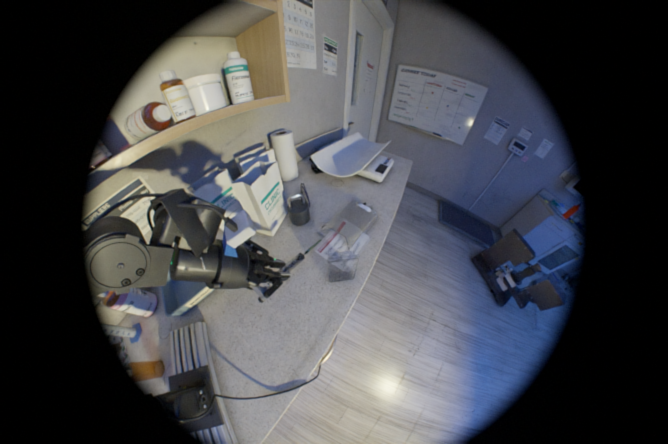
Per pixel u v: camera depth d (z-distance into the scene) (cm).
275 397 18.1
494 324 86.4
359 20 52.3
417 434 42.9
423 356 81.1
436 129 139.7
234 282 16.9
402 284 122.8
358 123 138.0
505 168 112.6
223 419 12.5
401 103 140.5
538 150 73.9
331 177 66.7
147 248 7.3
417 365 77.2
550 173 74.4
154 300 24.6
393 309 108.6
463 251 144.9
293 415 55.3
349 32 48.1
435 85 104.3
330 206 53.9
